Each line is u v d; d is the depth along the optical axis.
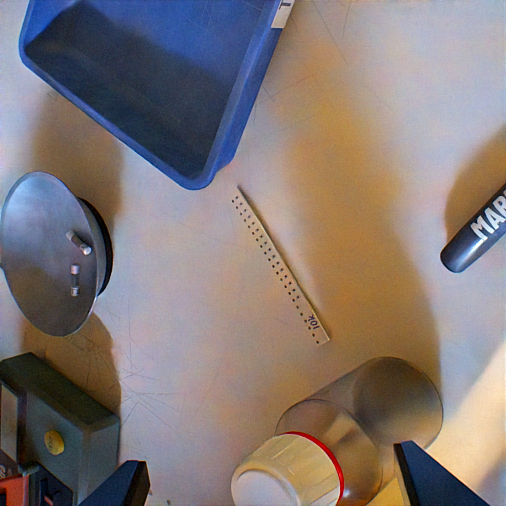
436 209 0.300
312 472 0.224
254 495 0.223
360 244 0.320
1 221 0.436
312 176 0.335
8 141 0.478
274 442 0.236
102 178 0.419
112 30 0.410
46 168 0.452
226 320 0.363
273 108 0.348
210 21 0.367
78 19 0.428
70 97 0.389
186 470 0.380
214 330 0.368
